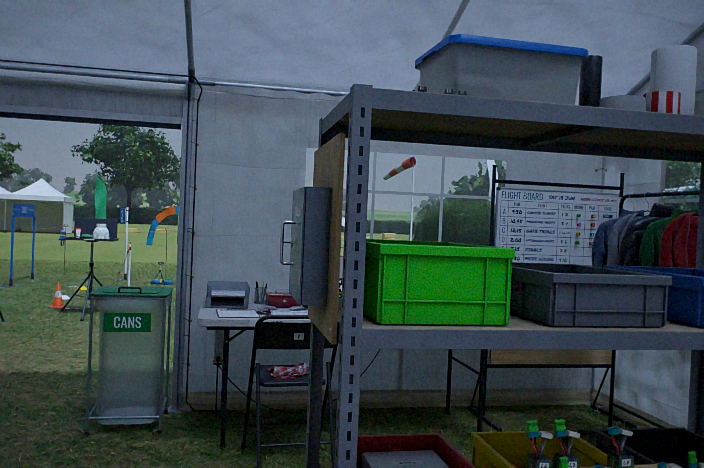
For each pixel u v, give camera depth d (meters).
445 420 4.176
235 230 4.204
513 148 1.804
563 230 4.283
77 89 3.981
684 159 1.913
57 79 3.889
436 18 3.658
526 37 3.854
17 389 4.432
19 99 3.918
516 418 4.288
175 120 4.091
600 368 4.643
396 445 1.719
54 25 3.627
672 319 1.554
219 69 4.099
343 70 4.135
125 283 11.681
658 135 1.646
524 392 4.636
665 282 1.430
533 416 4.352
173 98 4.096
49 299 9.126
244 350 4.233
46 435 3.581
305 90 4.263
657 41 3.964
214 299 4.071
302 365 3.433
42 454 3.299
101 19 3.597
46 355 5.570
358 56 3.988
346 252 1.257
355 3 3.525
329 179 1.415
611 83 4.394
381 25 3.704
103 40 3.775
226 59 3.999
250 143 4.205
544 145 1.822
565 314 1.388
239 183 4.200
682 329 1.436
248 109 4.201
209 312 3.562
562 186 4.290
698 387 1.944
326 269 1.382
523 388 4.634
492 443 1.775
